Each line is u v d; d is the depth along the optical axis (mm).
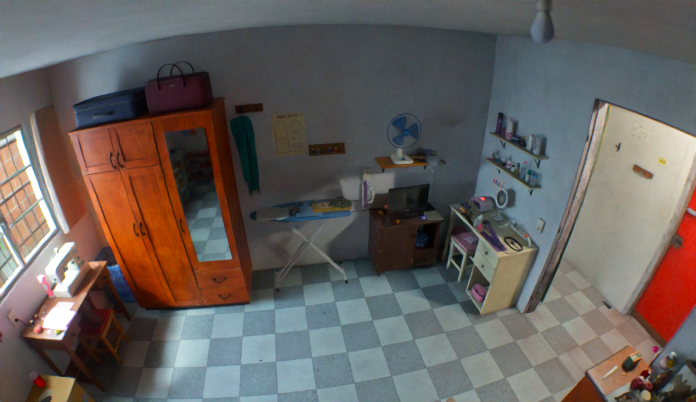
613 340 2168
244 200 2977
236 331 2619
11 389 1233
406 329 2627
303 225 3224
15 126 1706
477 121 3005
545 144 2244
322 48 2452
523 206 2603
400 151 2904
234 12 1173
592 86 1682
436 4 1042
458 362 2274
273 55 2411
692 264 1689
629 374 1230
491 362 2232
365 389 2123
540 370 2083
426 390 2079
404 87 2725
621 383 1199
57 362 1825
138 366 2186
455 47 2612
